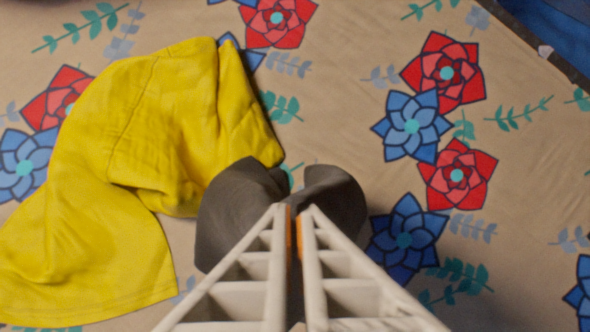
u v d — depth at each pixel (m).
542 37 0.972
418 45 0.609
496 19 0.622
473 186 0.575
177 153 0.527
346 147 0.577
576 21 1.000
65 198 0.528
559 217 0.574
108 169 0.489
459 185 0.575
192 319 0.081
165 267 0.534
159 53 0.585
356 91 0.592
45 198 0.531
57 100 0.569
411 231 0.560
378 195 0.567
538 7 1.009
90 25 0.590
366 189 0.567
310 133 0.578
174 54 0.583
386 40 0.608
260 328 0.074
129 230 0.541
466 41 0.614
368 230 0.558
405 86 0.597
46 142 0.558
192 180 0.518
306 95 0.587
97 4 0.596
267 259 0.102
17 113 0.563
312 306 0.080
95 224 0.536
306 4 0.612
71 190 0.531
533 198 0.576
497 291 0.552
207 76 0.550
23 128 0.560
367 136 0.581
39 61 0.577
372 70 0.598
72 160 0.521
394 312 0.083
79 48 0.583
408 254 0.555
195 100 0.552
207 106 0.551
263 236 0.116
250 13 0.605
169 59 0.547
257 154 0.544
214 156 0.561
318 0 0.614
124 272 0.529
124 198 0.532
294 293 0.242
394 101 0.592
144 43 0.589
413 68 0.602
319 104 0.586
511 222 0.569
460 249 0.559
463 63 0.607
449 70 0.604
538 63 0.613
